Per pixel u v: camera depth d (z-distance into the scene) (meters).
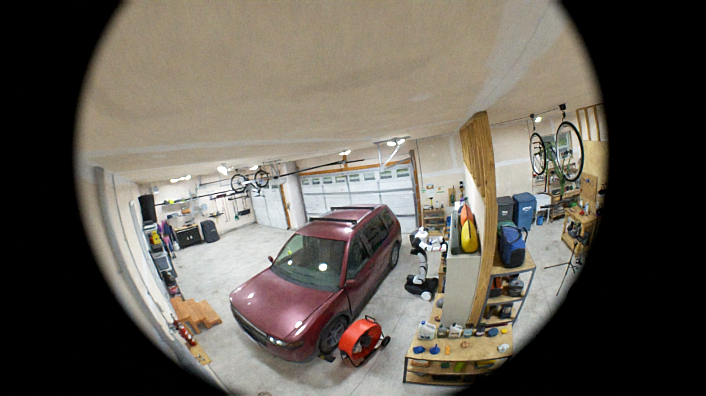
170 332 0.725
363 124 1.120
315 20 0.192
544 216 3.460
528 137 3.854
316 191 8.042
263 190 9.107
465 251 1.333
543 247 2.393
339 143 2.400
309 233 3.533
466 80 0.471
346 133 1.444
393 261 4.238
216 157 1.474
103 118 0.183
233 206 9.119
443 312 1.341
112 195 0.811
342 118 0.844
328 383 1.204
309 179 8.198
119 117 0.223
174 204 6.388
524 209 3.454
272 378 1.213
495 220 1.142
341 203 7.420
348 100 0.574
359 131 1.446
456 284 1.300
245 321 1.830
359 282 2.728
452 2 0.159
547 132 3.433
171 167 1.509
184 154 0.936
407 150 6.036
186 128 0.477
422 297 2.781
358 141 2.602
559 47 0.182
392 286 3.461
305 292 2.382
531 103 0.966
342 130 1.240
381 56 0.312
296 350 1.437
